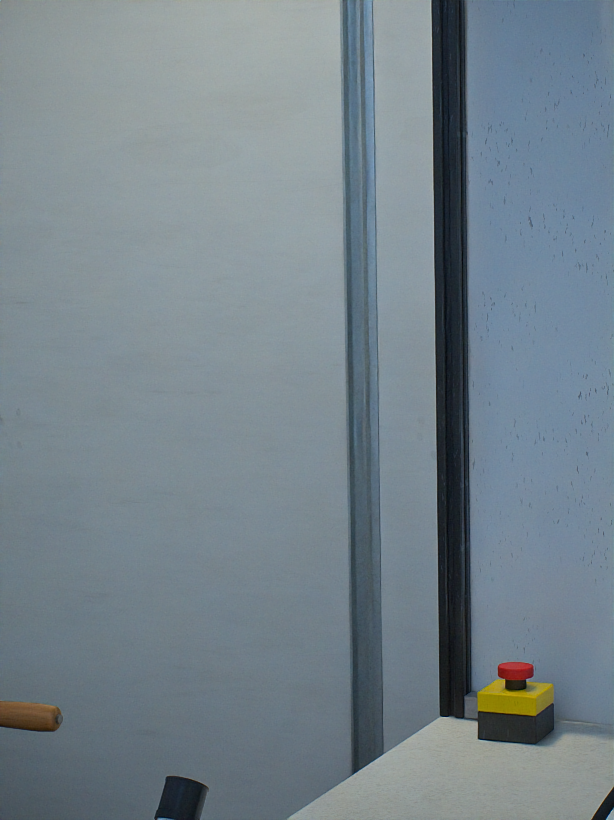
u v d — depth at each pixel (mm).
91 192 2778
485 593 2358
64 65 2777
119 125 2751
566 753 2186
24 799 2913
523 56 2283
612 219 2258
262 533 2723
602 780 2079
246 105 2674
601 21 2246
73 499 2835
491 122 2305
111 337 2787
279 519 2711
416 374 2573
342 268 2641
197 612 2773
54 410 2833
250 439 2717
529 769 2125
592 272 2277
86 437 2817
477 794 2036
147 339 2765
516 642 2355
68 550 2845
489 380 2333
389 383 2589
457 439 2317
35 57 2793
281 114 2655
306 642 2712
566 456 2311
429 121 2535
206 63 2691
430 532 2585
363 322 2583
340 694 2699
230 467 2732
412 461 2586
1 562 2892
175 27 2704
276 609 2725
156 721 2815
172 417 2761
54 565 2857
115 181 2762
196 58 2696
